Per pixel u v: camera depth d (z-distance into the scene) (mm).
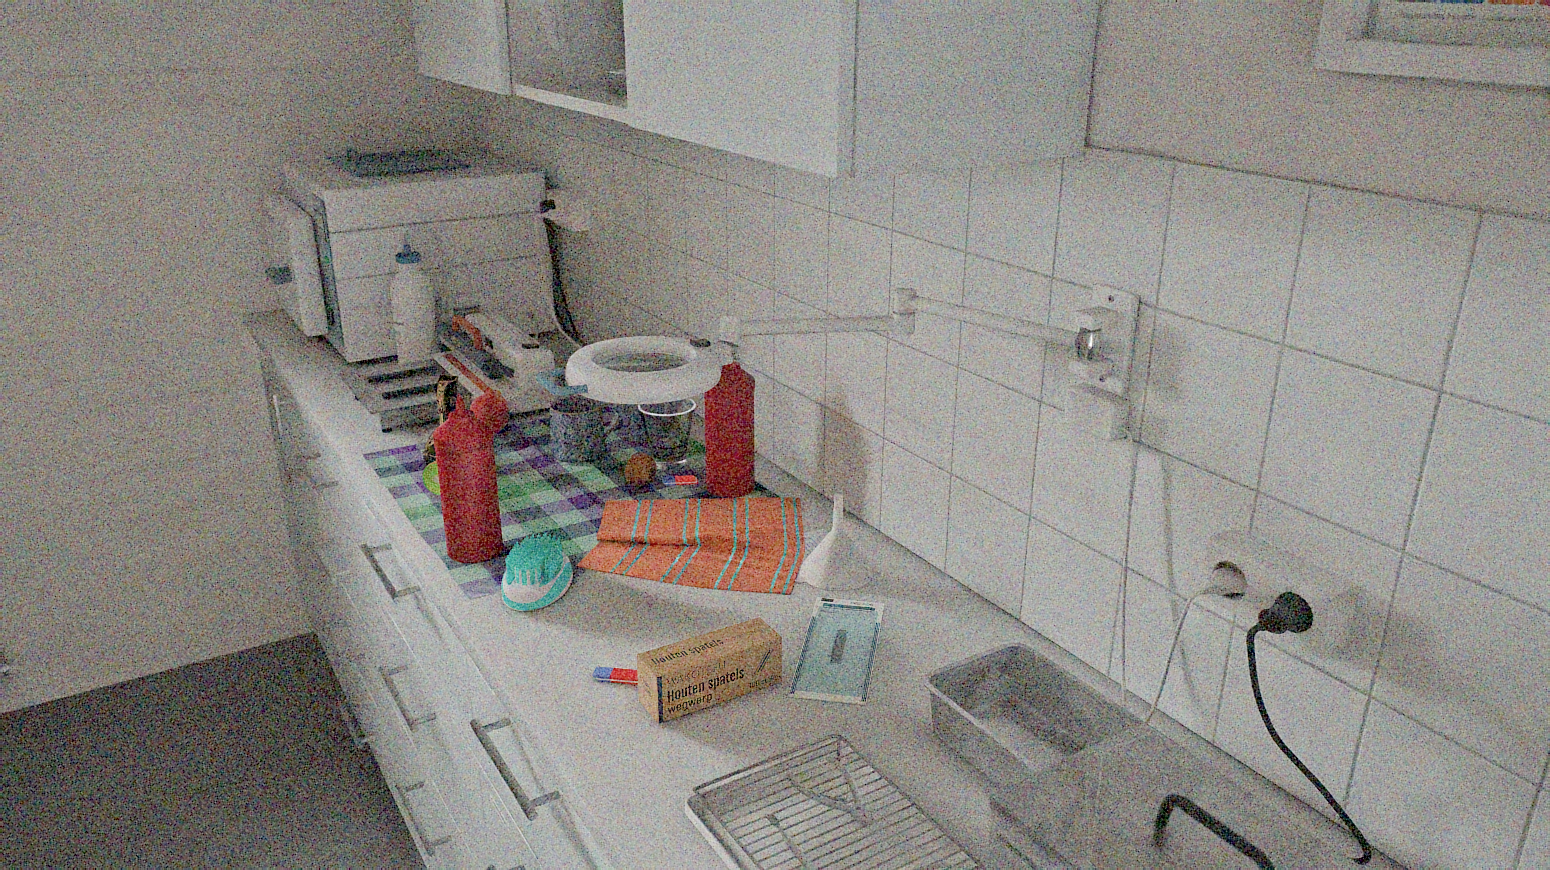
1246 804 845
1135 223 1199
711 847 1100
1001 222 1369
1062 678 1261
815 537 1702
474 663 1530
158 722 2773
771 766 1164
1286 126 1042
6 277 2525
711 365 1308
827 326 1386
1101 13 1194
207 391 2817
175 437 2812
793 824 1085
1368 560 1047
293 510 2857
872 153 1094
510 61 1804
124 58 2510
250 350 2839
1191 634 1243
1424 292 956
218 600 2994
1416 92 938
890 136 1099
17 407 2615
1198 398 1174
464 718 1648
